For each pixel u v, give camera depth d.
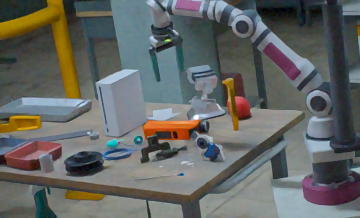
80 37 8.958
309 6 7.860
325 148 2.471
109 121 3.019
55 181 2.752
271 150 2.813
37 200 3.597
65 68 4.716
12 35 4.363
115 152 2.888
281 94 6.156
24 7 9.202
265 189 4.633
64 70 4.721
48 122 3.314
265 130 2.876
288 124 2.915
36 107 3.521
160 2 2.641
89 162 2.743
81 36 8.997
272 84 6.414
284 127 2.894
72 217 4.657
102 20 5.237
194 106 3.106
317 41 7.401
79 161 2.741
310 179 2.639
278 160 2.994
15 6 9.098
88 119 3.276
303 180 2.640
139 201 4.729
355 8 4.376
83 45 8.582
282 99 6.046
